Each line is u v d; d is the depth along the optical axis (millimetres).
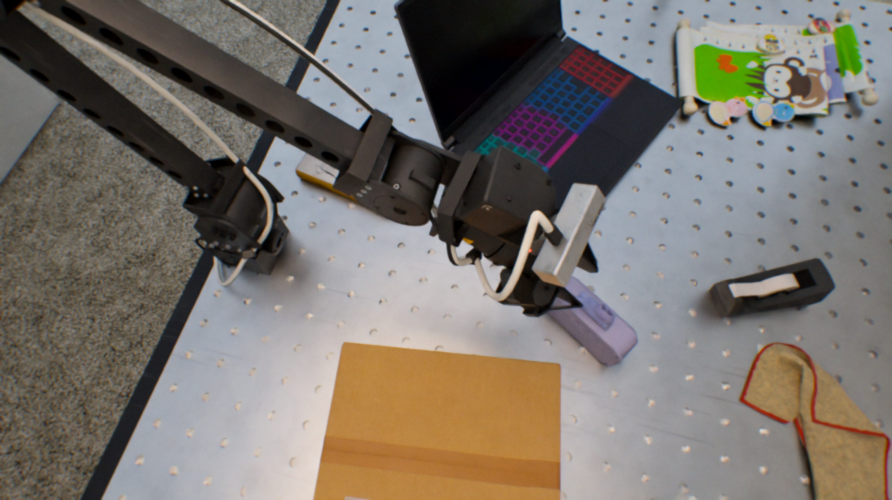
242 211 662
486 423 634
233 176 645
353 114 946
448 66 809
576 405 720
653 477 680
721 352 749
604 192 846
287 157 907
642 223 842
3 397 1610
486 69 880
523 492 601
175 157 592
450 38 786
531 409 640
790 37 997
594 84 944
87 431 1563
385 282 803
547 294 492
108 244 1834
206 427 715
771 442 696
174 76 417
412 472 611
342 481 609
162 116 2078
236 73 421
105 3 381
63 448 1543
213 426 715
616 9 1053
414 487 605
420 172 471
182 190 1927
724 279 798
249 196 671
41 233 1857
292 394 732
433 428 632
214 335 771
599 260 814
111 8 383
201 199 651
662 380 733
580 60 970
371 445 624
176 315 788
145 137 559
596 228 839
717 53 981
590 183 854
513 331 775
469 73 853
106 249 1826
